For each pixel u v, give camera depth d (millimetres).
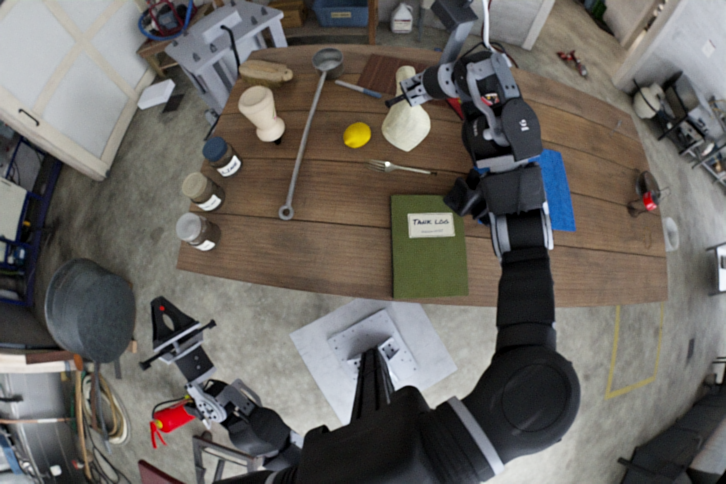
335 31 1643
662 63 1024
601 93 1684
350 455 173
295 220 583
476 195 508
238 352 1324
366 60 697
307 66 703
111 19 1122
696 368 871
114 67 1425
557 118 624
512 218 313
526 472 1008
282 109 663
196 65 777
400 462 138
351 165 608
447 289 513
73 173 1792
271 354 1317
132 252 1509
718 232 1185
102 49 1200
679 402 829
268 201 597
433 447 167
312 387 1264
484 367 1236
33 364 787
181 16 1411
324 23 1621
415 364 835
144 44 1545
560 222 543
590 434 1009
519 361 184
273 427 347
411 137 551
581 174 576
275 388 1268
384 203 581
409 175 595
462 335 1291
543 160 586
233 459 1146
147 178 1651
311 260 559
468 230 556
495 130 263
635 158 583
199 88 1132
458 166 595
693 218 1295
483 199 531
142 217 1571
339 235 569
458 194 546
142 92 1872
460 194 541
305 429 1201
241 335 1348
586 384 1126
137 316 1393
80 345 849
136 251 1509
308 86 680
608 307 1238
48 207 1734
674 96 1090
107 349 1064
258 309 1380
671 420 794
